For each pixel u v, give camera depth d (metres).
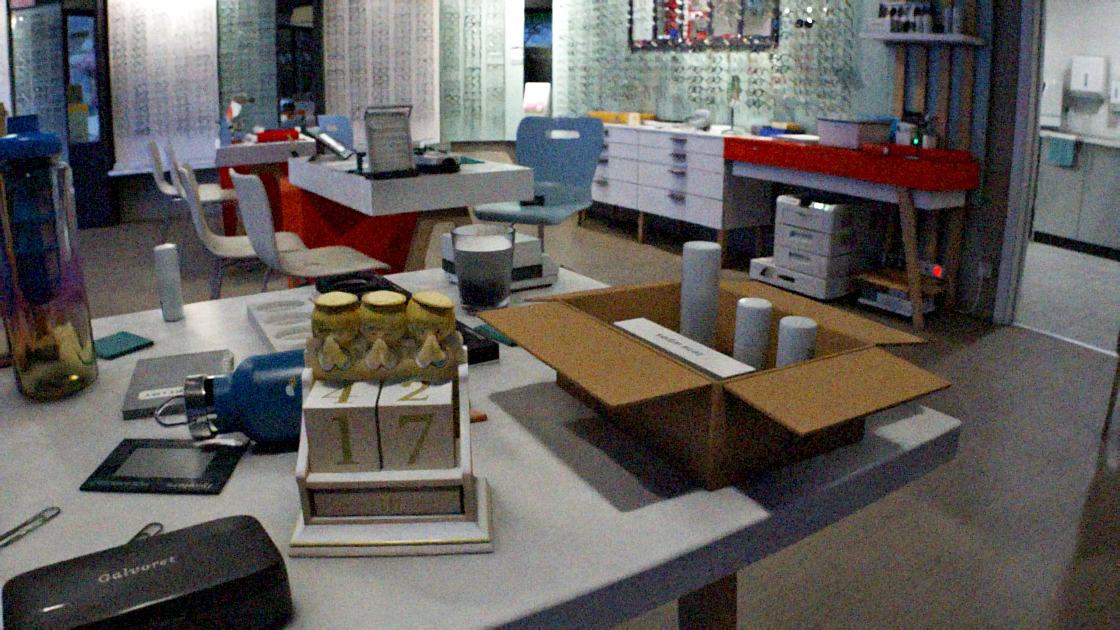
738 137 4.241
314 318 0.476
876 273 3.789
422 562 0.462
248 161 4.081
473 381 0.755
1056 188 5.399
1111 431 2.305
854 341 0.623
